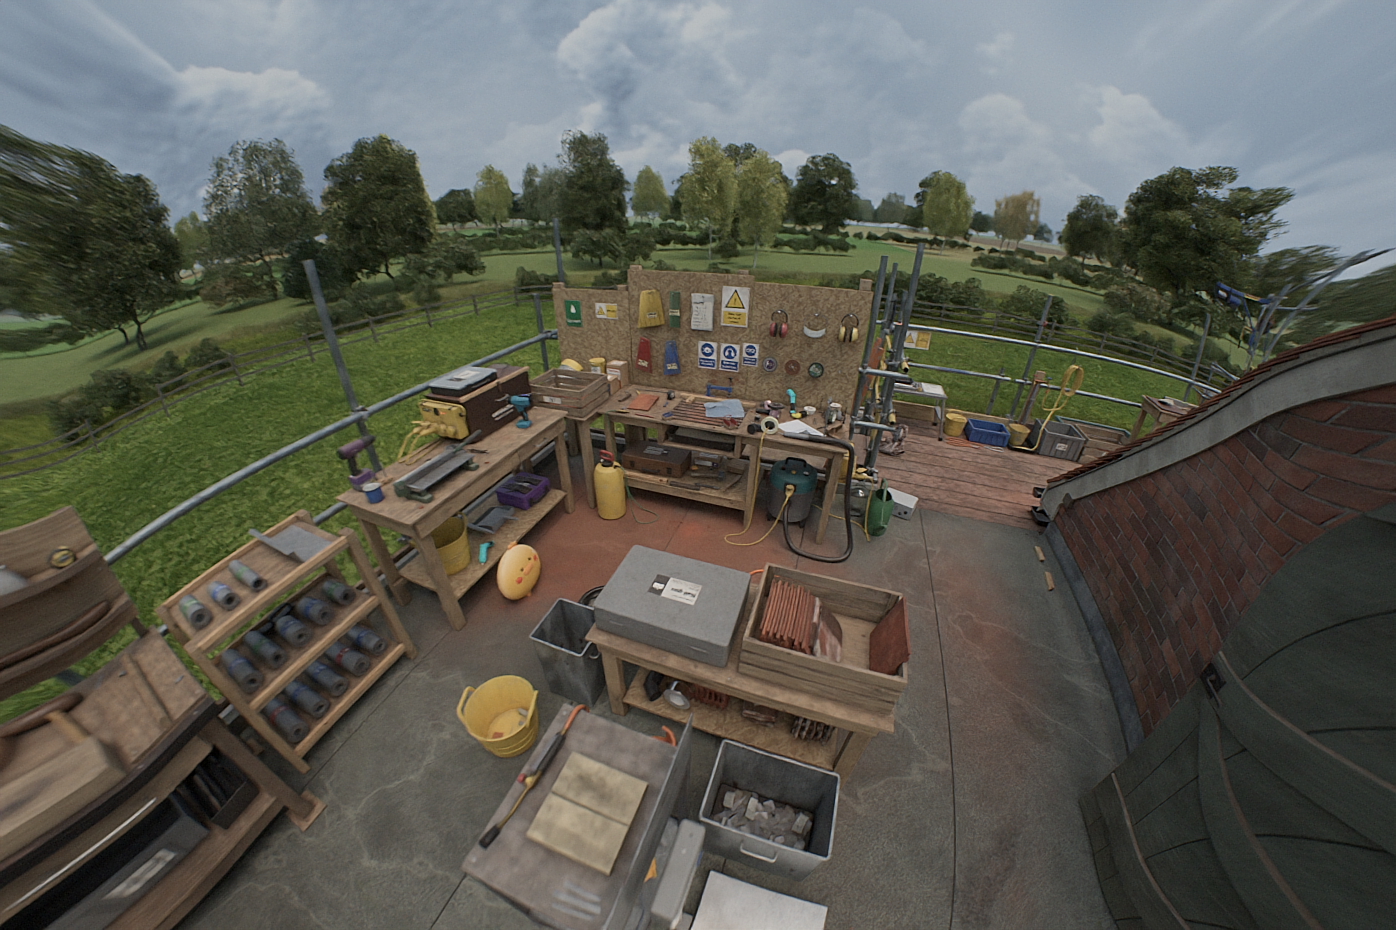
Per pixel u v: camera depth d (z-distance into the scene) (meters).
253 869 1.228
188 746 1.020
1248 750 0.762
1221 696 0.873
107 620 1.042
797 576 1.774
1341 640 0.665
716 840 1.428
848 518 2.934
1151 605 1.783
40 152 19.043
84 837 0.746
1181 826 0.889
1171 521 1.747
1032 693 2.048
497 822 0.991
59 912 0.908
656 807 0.864
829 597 1.770
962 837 1.506
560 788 1.048
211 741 1.135
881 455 4.304
